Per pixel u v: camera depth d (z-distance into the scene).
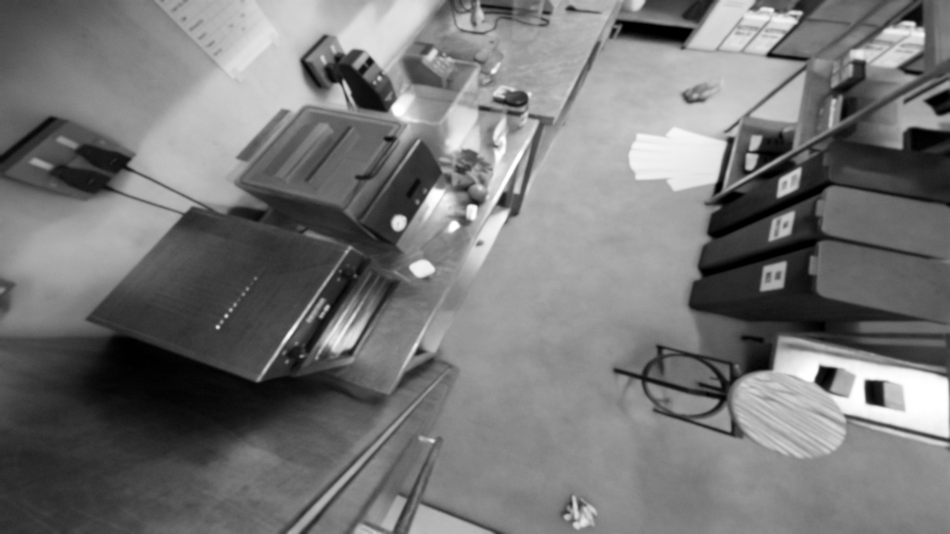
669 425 1.393
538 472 1.355
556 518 1.291
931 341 1.075
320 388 0.657
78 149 0.442
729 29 2.098
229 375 0.584
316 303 0.480
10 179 0.423
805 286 0.991
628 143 1.997
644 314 1.584
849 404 1.215
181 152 0.594
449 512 1.320
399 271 0.801
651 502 1.292
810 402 0.834
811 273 0.959
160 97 0.530
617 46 2.346
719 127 2.002
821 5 1.846
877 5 1.209
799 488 1.280
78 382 0.411
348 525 0.296
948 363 0.818
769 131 1.776
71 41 0.419
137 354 0.559
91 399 0.381
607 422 1.412
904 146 1.472
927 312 0.895
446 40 1.107
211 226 0.536
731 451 1.342
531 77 1.039
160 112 0.539
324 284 0.483
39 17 0.388
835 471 1.294
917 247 0.968
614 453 1.365
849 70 1.306
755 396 0.847
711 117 2.037
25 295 0.485
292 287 0.483
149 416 0.380
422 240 0.831
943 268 0.939
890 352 1.276
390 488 0.531
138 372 0.489
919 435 0.809
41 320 0.516
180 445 0.342
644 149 1.962
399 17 0.981
